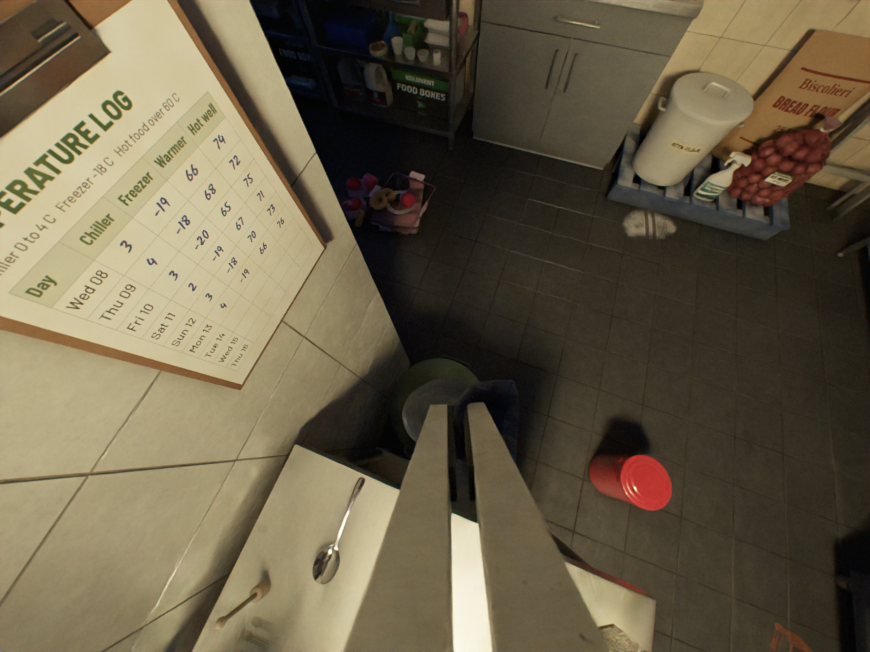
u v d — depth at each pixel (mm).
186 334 284
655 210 1818
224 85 246
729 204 1666
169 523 361
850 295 1600
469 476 96
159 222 233
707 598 1144
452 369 1006
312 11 1880
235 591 481
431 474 91
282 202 345
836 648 1080
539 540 70
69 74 165
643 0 1186
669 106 1458
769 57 1483
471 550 496
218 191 270
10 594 230
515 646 53
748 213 1641
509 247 1752
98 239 201
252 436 464
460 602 471
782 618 1116
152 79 201
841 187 1848
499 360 1506
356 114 2062
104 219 201
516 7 1363
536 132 1835
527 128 1833
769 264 1680
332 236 498
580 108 1634
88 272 202
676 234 1765
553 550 67
